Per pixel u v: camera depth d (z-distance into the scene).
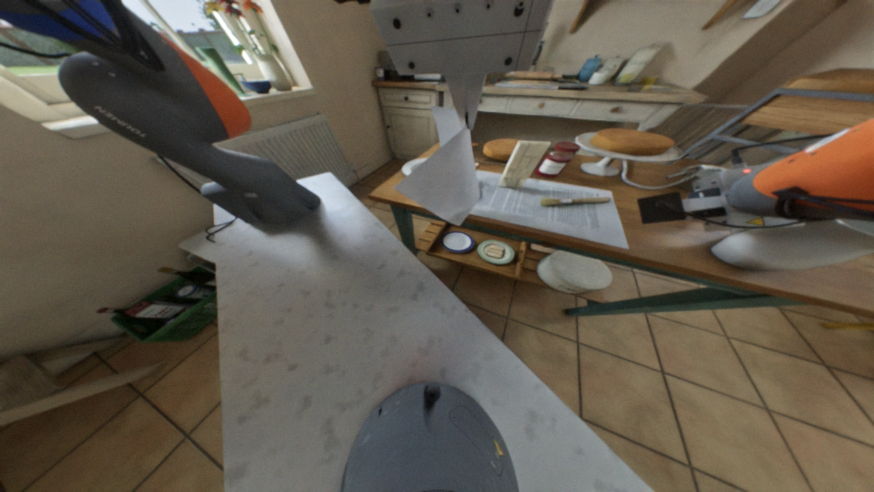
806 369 0.767
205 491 0.566
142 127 0.317
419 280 0.439
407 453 0.179
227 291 0.423
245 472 0.241
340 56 1.224
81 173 0.641
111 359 0.812
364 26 1.277
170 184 0.825
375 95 1.621
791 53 1.464
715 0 0.989
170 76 0.281
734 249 0.325
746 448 0.618
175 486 0.573
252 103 0.930
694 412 0.680
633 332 0.872
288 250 0.509
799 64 1.383
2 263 0.592
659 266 0.357
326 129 1.269
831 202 0.153
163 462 0.607
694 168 0.508
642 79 1.254
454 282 1.066
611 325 0.895
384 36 0.143
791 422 0.660
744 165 0.266
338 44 1.181
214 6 0.772
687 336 0.858
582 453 0.250
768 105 0.779
